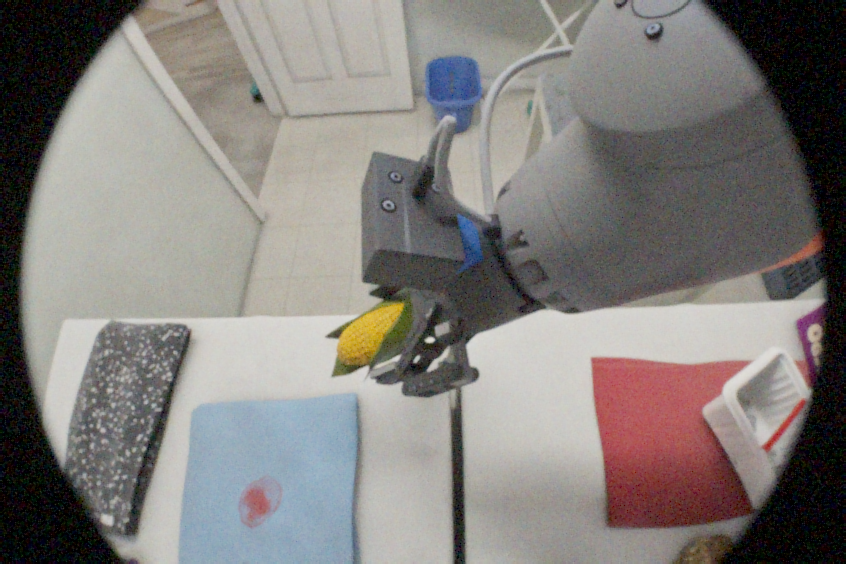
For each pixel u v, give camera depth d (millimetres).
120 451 403
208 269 1389
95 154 851
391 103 2063
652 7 100
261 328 495
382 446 416
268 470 398
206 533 364
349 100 2054
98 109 838
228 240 1531
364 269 174
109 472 395
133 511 386
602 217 151
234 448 407
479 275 212
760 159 97
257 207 1753
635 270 157
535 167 180
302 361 469
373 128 2070
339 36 1702
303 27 1650
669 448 384
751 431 302
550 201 167
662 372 422
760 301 1429
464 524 405
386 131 2050
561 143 171
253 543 364
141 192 1037
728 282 1483
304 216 1826
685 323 448
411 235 165
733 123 90
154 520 391
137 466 394
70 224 784
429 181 169
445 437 415
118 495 382
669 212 131
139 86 989
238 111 2278
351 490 380
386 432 423
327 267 1682
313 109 2120
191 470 397
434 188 185
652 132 107
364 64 1840
